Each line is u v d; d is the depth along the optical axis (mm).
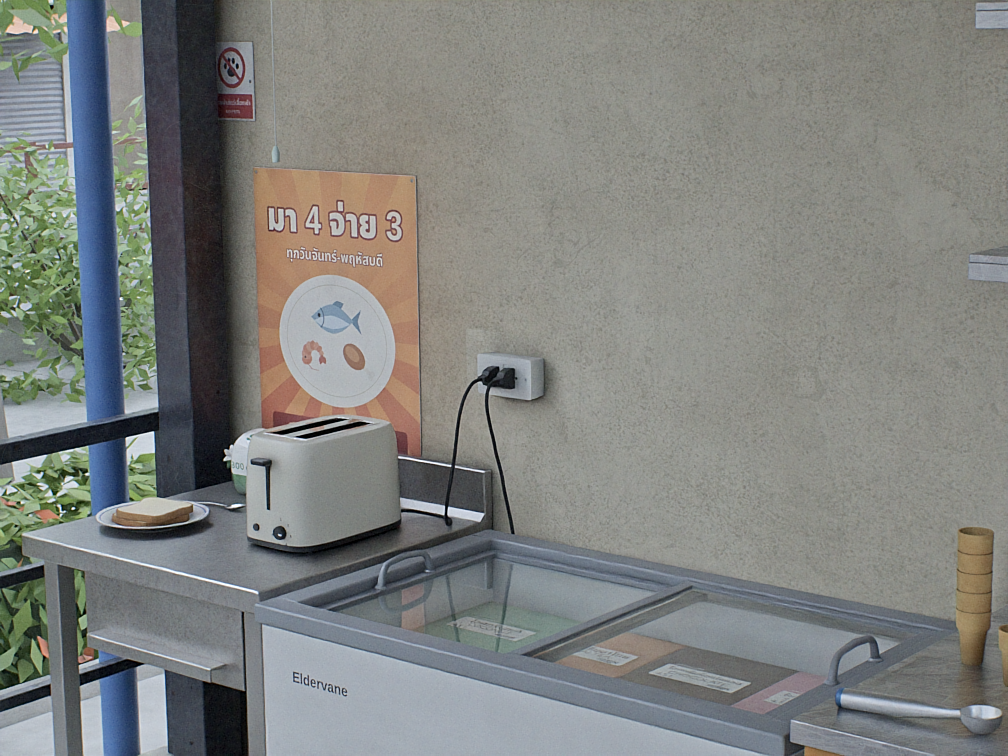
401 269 3631
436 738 2864
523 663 2775
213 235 3858
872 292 3028
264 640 3070
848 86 3003
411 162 3582
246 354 3930
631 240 3299
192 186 3803
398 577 3259
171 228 3821
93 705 5143
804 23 3035
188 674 3263
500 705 2776
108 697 4178
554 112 3362
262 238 3849
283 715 3066
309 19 3690
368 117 3632
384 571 3204
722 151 3161
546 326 3440
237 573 3241
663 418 3310
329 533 3361
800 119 3064
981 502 2963
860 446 3080
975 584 2621
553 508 3489
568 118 3345
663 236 3257
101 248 4010
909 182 2962
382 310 3676
